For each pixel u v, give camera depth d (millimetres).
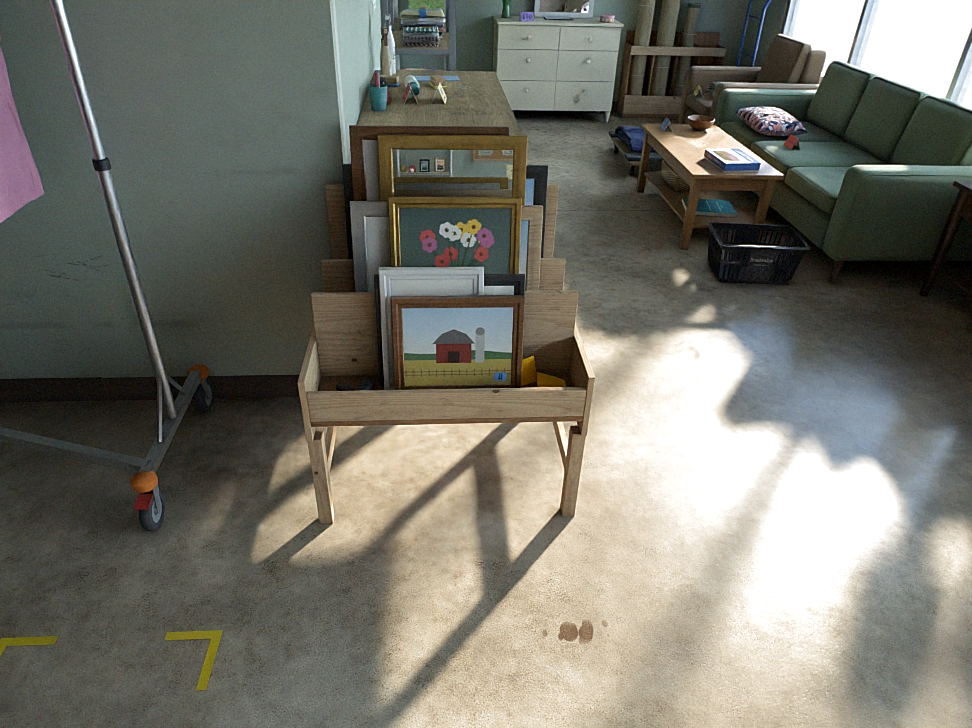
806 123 4638
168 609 1796
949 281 3608
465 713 1583
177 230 2209
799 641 1764
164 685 1619
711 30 6246
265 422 2463
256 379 2543
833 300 3386
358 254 1999
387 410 1827
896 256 3437
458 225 1968
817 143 4215
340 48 2092
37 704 1570
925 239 3390
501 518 2101
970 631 1800
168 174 2108
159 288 2317
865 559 2000
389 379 1937
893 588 1913
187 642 1716
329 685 1631
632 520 2108
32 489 2149
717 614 1828
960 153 3359
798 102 4674
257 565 1925
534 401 1844
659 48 6089
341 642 1729
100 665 1657
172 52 1920
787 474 2302
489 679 1655
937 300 3418
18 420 2435
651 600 1861
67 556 1932
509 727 1558
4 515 2054
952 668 1708
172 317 2381
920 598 1887
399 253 1987
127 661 1668
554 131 5930
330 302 1880
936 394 2722
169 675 1641
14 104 1827
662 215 4302
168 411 2146
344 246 2254
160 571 1898
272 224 2220
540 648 1730
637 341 3005
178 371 2505
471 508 2133
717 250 3490
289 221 2218
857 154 3982
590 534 2056
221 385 2547
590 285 3452
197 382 2366
